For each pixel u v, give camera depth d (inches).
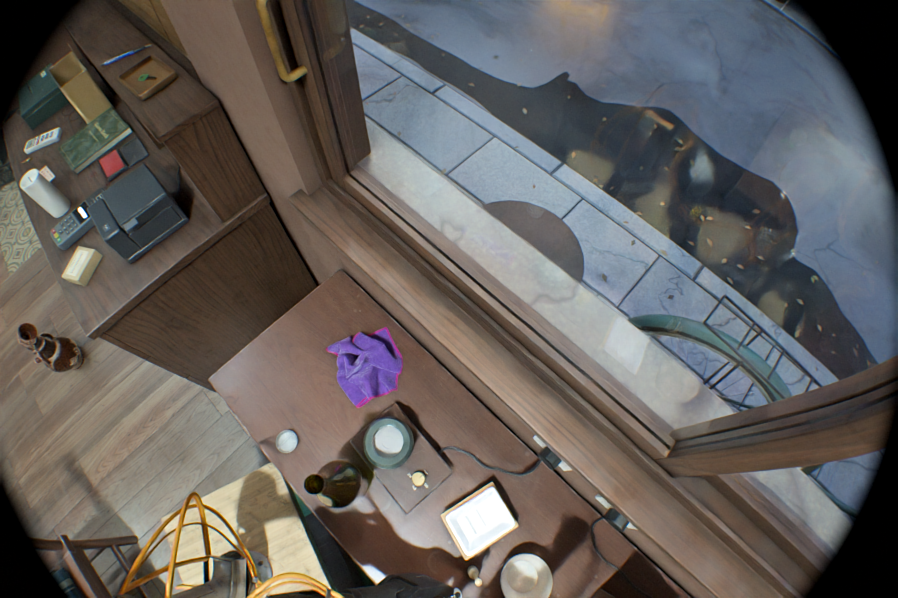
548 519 32.24
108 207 37.40
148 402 64.71
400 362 37.03
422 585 26.09
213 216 42.07
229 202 40.53
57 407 63.70
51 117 49.54
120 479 59.48
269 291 55.82
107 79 33.62
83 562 42.23
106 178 43.64
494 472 33.73
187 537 33.65
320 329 38.72
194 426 63.36
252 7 19.17
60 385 65.32
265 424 35.07
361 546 31.30
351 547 31.25
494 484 33.34
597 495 29.42
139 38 36.19
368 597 23.58
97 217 36.52
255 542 33.75
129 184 37.64
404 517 32.25
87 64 54.30
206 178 36.56
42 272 74.63
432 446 34.53
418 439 33.40
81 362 66.64
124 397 64.91
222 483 59.98
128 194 37.13
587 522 32.11
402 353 37.84
